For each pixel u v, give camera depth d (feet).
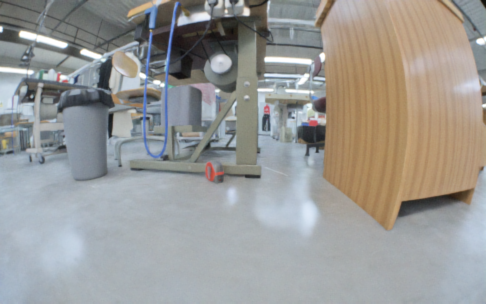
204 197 1.511
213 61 2.051
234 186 1.842
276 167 2.836
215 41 2.156
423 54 0.502
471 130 0.452
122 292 0.419
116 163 2.991
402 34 0.516
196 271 0.626
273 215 1.175
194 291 0.510
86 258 0.526
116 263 0.570
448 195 0.934
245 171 2.167
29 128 8.481
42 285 0.224
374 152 1.025
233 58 2.117
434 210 0.785
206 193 1.614
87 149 1.694
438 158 0.615
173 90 2.437
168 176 2.184
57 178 1.649
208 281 0.572
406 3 0.409
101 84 6.464
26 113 7.725
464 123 0.479
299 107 10.433
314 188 1.733
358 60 1.085
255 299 0.481
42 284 0.229
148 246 0.755
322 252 0.720
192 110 2.563
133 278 0.512
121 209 1.127
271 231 0.967
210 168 1.971
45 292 0.206
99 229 0.802
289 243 0.833
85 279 0.401
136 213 1.102
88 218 0.891
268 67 29.091
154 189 1.653
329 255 0.687
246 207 1.318
